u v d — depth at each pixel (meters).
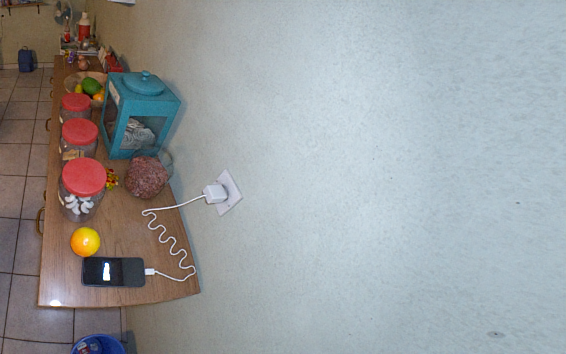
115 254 0.451
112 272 0.411
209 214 0.397
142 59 0.832
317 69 0.102
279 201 0.194
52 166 0.676
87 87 0.878
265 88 0.228
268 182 0.227
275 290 0.145
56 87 1.080
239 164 0.310
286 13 0.130
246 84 0.278
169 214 0.511
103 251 0.460
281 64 0.178
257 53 0.231
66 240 0.491
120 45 1.143
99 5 1.621
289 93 0.172
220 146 0.376
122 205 0.551
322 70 0.092
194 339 0.303
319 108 0.111
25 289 1.040
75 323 0.878
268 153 0.231
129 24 0.944
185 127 0.531
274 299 0.138
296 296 0.095
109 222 0.517
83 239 0.420
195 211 0.459
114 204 0.556
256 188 0.256
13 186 1.603
